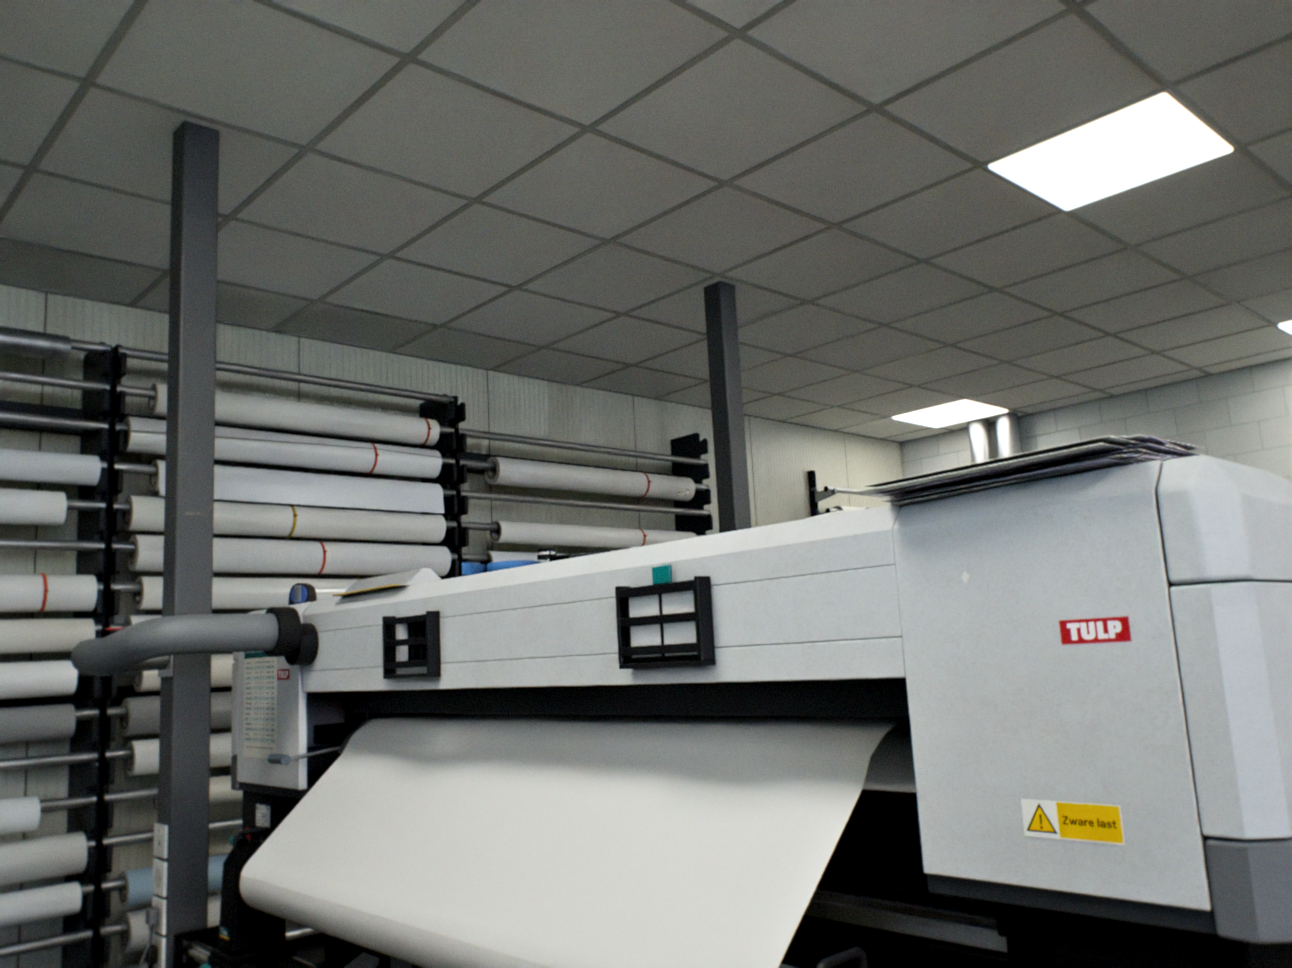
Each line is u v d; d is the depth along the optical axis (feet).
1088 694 3.624
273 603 13.872
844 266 14.080
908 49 9.012
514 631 6.164
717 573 4.976
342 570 14.628
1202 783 3.334
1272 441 20.310
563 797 5.914
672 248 13.146
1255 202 12.665
